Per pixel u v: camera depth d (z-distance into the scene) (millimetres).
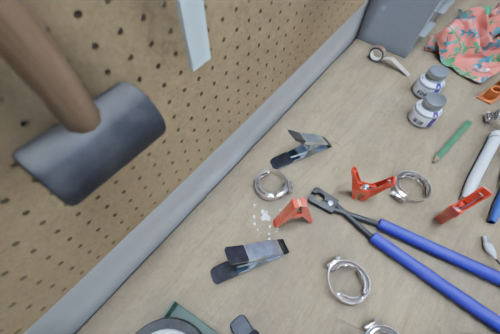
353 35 921
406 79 854
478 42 850
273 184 673
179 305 538
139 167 370
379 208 645
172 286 558
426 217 635
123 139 222
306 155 702
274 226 615
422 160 710
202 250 593
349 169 696
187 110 386
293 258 586
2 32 149
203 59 297
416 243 586
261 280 564
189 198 598
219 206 643
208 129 459
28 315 360
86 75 249
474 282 569
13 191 254
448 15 1005
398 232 594
